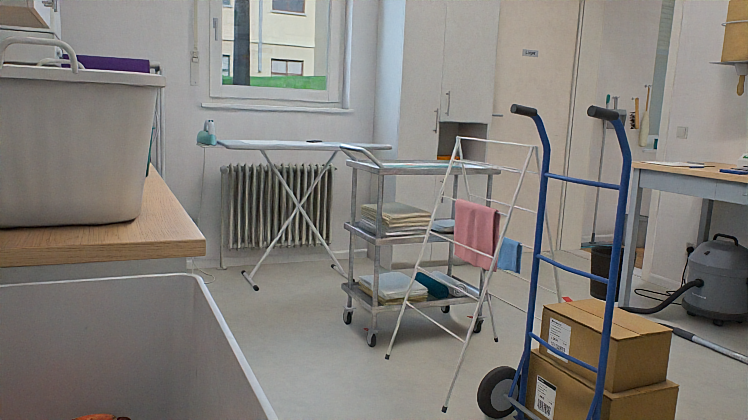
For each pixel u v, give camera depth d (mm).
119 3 3595
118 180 1020
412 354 2782
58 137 952
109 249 918
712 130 3764
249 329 2997
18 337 831
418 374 2575
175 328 916
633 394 1891
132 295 886
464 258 2469
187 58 3802
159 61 3738
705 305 3356
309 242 4217
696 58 3852
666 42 5720
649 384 1961
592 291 3896
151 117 1057
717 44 3719
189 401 911
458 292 3018
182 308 914
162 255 952
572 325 2030
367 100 4345
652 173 3350
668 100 4033
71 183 985
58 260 892
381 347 2847
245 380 585
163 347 912
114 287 874
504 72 4542
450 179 4232
